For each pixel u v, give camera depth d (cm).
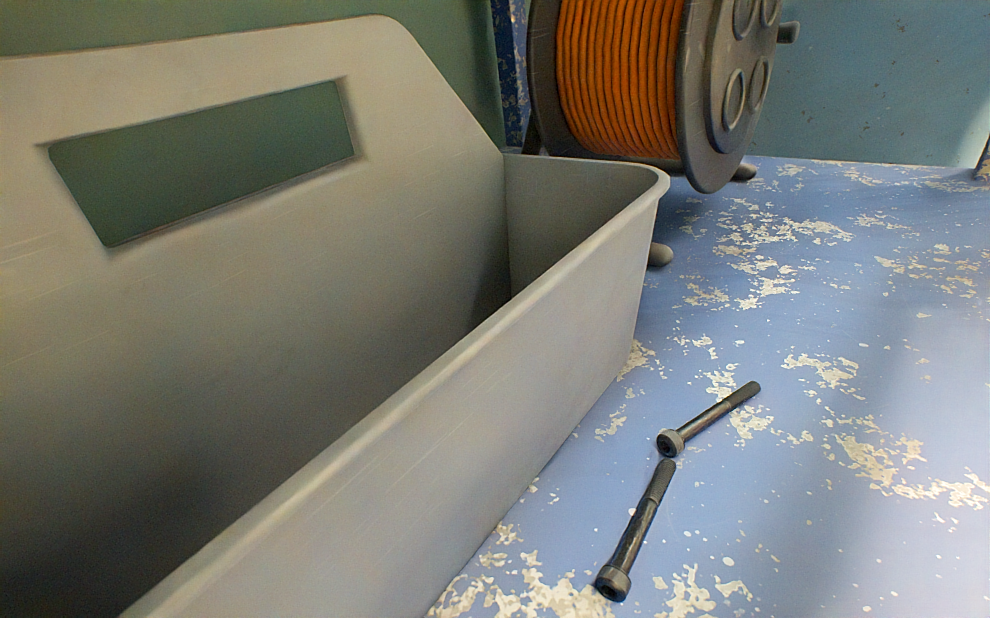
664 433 25.4
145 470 20.4
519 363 19.5
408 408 13.9
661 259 41.7
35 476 17.6
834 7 73.1
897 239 41.9
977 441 24.3
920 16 68.3
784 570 20.2
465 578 21.6
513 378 19.5
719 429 26.9
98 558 19.9
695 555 21.2
